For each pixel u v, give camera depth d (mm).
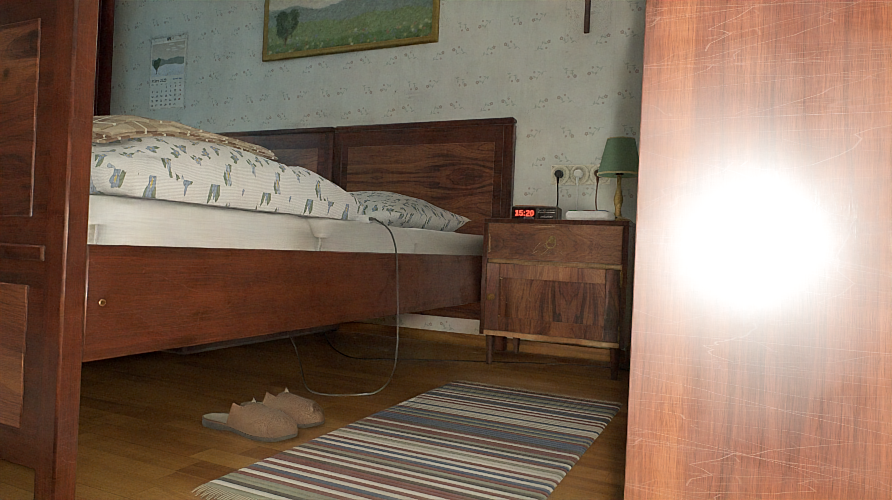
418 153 3010
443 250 2271
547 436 1507
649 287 455
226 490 1101
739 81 433
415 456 1319
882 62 397
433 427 1540
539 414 1710
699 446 438
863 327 398
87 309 1001
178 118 3792
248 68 3562
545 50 2812
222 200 1339
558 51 2786
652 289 454
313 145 3285
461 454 1345
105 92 3985
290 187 1535
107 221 1072
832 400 405
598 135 2701
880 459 393
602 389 2097
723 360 433
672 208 450
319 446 1356
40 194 993
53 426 960
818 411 408
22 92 1013
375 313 1800
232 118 3605
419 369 2300
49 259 974
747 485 425
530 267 2383
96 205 1078
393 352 2646
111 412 1564
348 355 2525
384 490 1127
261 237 1405
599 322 2271
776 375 419
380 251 1872
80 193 979
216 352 2459
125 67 4006
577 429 1579
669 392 448
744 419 426
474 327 2928
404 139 3050
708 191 440
